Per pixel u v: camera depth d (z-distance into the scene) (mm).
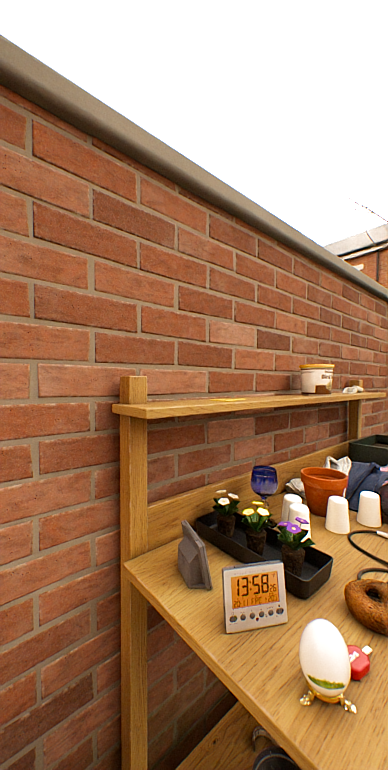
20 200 515
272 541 652
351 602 454
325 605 483
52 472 565
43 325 547
